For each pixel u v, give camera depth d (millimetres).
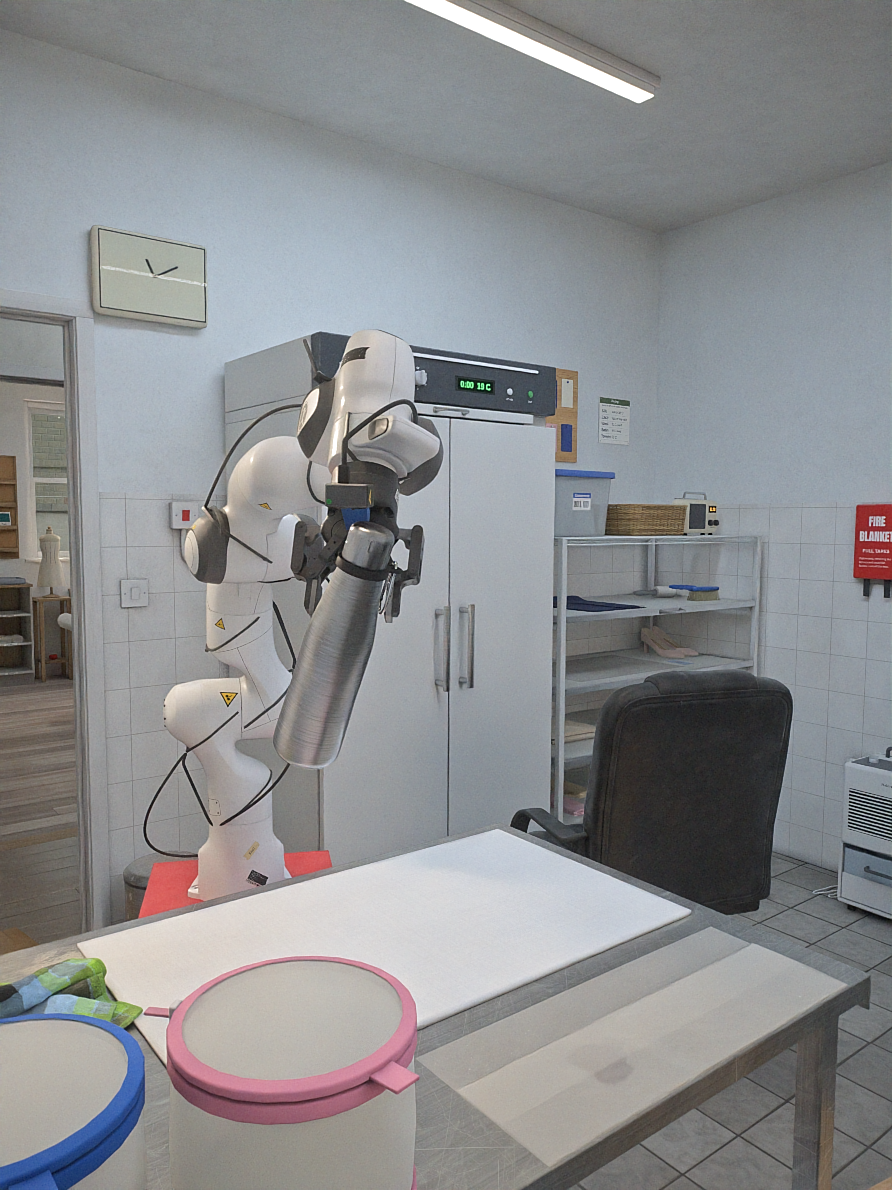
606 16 2411
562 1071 902
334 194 3154
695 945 1172
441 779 2785
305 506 1265
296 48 2582
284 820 2724
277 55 2622
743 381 3908
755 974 1097
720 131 3115
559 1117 832
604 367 4052
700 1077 893
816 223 3608
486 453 2805
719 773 2122
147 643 2857
